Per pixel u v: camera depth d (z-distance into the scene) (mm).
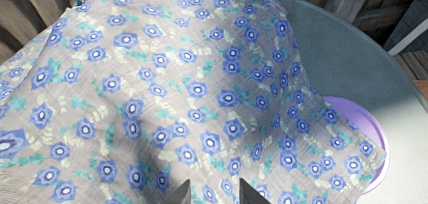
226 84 229
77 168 180
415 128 280
